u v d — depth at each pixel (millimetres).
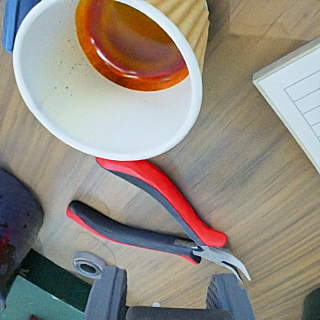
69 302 331
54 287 330
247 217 236
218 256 254
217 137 201
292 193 213
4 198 249
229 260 255
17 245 249
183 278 303
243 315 147
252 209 230
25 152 248
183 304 335
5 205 247
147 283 323
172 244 258
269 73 160
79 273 344
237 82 176
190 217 235
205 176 221
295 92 162
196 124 198
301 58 151
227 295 160
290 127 175
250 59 166
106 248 301
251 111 185
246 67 170
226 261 256
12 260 243
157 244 260
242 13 153
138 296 345
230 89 179
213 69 175
